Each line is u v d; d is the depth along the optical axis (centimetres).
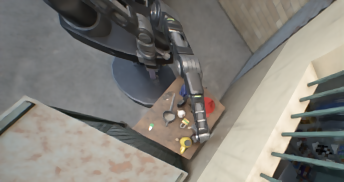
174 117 85.0
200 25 166.4
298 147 187.5
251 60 183.7
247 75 144.5
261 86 83.8
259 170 43.6
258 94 79.0
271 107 56.2
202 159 87.2
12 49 95.3
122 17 38.0
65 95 111.4
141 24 41.5
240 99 105.1
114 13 36.5
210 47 176.6
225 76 193.7
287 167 168.0
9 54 94.9
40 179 50.0
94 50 117.9
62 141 52.0
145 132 84.9
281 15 152.0
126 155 63.8
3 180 45.6
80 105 116.7
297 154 237.3
